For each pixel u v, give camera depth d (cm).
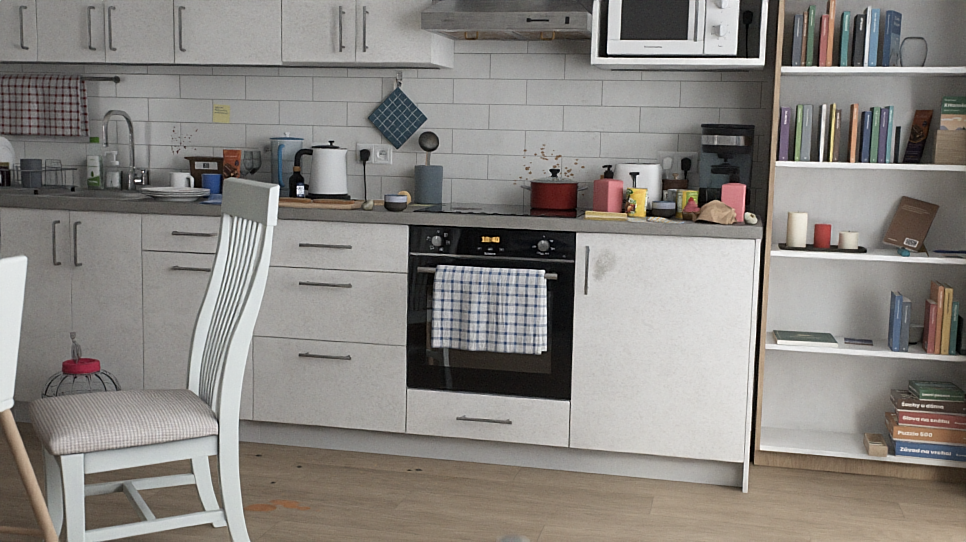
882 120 386.3
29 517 340.9
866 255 391.3
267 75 463.4
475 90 444.1
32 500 255.9
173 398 308.0
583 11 383.7
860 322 419.2
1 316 240.9
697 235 370.5
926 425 395.7
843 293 419.4
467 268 385.7
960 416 392.4
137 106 478.5
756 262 369.1
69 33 446.3
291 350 411.1
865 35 385.7
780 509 362.9
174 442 289.9
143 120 478.7
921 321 414.3
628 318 381.0
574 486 381.0
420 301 397.4
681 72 425.1
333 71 456.7
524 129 441.4
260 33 428.0
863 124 390.4
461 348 387.5
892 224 407.3
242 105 467.5
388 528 337.1
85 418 285.2
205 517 297.2
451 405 399.3
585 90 434.1
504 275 381.7
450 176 450.5
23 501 355.0
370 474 389.1
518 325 382.3
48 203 424.6
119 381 428.9
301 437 420.8
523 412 393.5
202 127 472.8
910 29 403.6
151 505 353.3
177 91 473.5
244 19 428.8
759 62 383.5
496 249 388.8
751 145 398.9
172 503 355.5
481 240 389.6
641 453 385.5
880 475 401.9
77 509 277.6
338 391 408.7
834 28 409.3
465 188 449.7
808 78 413.4
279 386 413.8
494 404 395.6
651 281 377.7
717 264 372.1
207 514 297.4
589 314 383.9
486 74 442.3
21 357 437.5
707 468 386.9
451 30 397.2
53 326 432.6
